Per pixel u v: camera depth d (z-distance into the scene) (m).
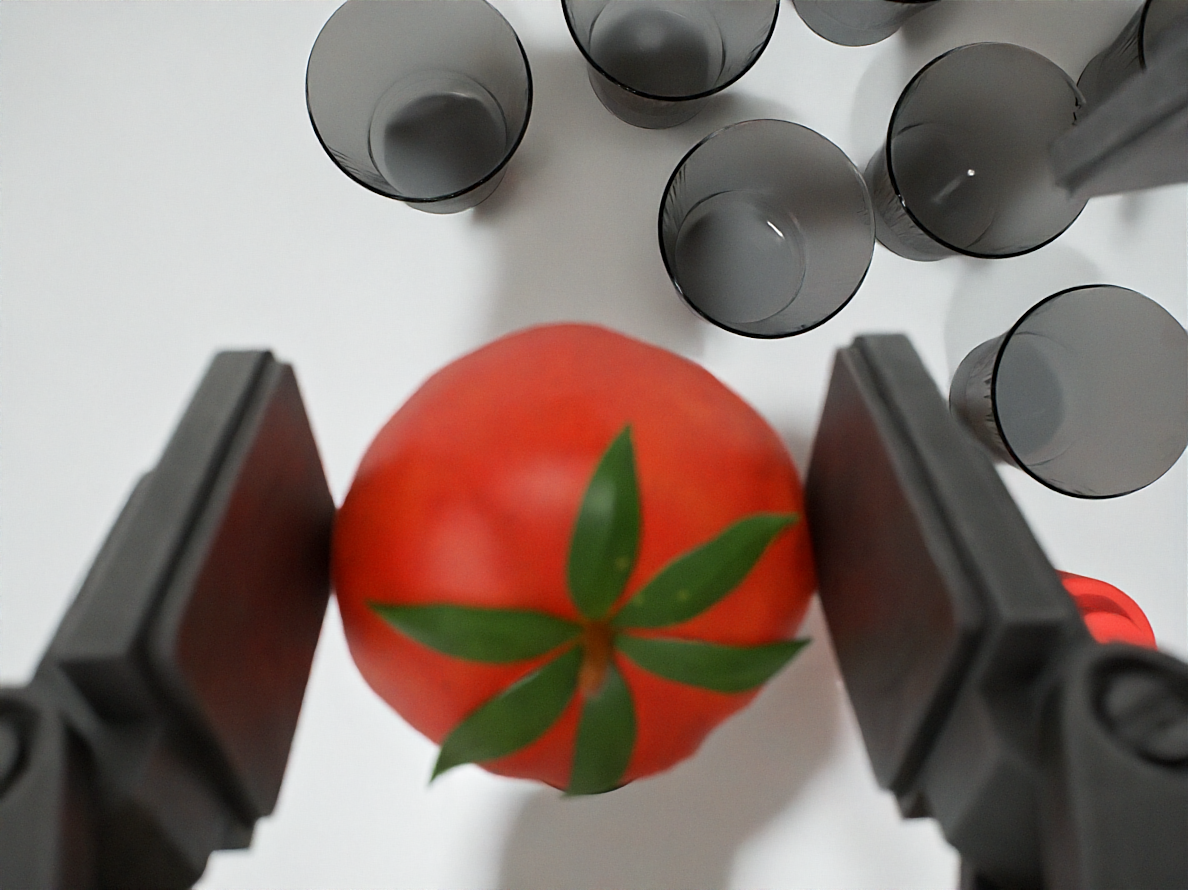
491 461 0.082
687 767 0.429
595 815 0.427
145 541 0.065
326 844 0.420
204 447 0.073
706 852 0.430
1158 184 0.103
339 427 0.419
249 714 0.074
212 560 0.067
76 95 0.412
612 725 0.090
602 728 0.089
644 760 0.095
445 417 0.087
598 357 0.090
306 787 0.419
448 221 0.422
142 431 0.414
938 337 0.435
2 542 0.411
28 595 0.411
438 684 0.087
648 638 0.089
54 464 0.412
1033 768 0.059
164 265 0.414
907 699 0.073
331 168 0.418
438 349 0.422
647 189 0.427
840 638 0.091
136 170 0.413
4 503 0.411
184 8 0.414
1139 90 0.085
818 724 0.433
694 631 0.089
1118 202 0.440
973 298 0.436
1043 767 0.059
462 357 0.097
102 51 0.412
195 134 0.415
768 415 0.431
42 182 0.411
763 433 0.096
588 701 0.089
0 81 0.410
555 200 0.425
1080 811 0.052
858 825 0.434
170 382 0.415
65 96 0.411
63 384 0.412
